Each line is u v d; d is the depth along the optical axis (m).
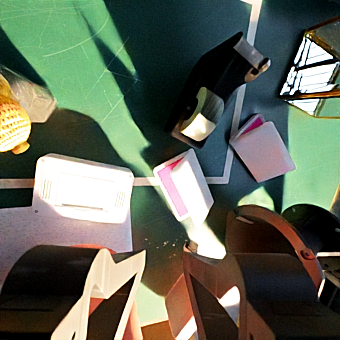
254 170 0.308
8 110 0.118
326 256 0.317
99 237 0.280
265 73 0.278
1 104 0.114
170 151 0.272
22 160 0.220
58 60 0.202
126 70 0.223
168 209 0.302
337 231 0.297
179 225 0.318
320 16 0.276
